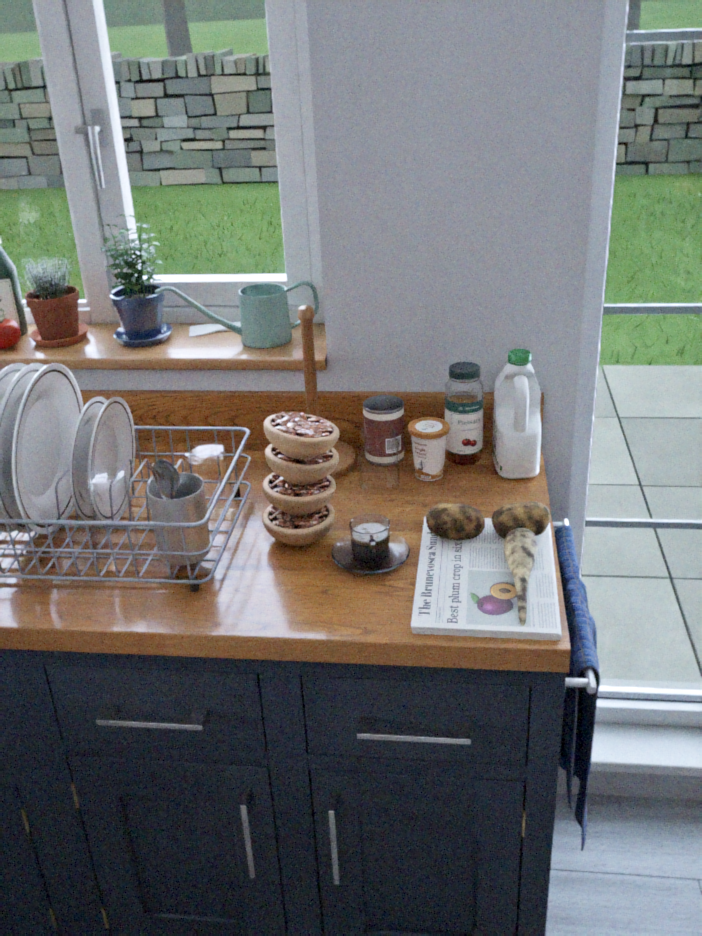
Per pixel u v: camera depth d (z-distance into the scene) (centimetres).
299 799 144.4
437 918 154.7
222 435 182.4
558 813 211.9
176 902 160.7
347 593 135.7
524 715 131.5
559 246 159.8
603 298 173.8
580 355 179.2
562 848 203.4
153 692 137.8
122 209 185.6
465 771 137.7
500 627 125.2
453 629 125.6
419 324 169.2
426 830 145.6
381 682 131.8
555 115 150.3
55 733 144.1
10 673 139.4
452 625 126.0
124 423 156.1
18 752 147.0
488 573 136.6
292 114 173.4
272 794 144.7
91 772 147.1
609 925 186.6
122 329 183.4
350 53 149.7
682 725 217.4
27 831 154.7
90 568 144.6
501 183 156.2
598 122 159.8
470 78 149.3
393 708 133.8
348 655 127.1
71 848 156.1
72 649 132.5
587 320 175.9
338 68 150.9
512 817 140.9
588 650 137.1
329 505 149.9
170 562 139.8
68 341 183.8
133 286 177.1
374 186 158.8
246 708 137.1
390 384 175.2
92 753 145.2
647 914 188.4
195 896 159.4
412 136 154.4
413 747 136.7
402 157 156.1
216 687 135.9
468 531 142.7
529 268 162.1
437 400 173.6
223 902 159.3
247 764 142.3
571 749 140.9
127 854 155.1
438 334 169.6
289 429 138.5
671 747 212.1
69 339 183.5
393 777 140.0
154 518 137.4
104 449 150.7
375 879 152.1
